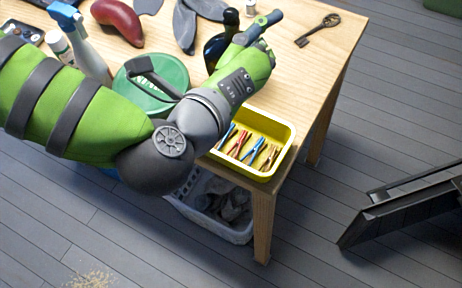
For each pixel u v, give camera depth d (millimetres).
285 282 1437
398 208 1093
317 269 1452
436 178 1590
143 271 1491
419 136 1687
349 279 1427
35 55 320
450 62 1864
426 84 1813
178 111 383
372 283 1415
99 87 338
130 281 1476
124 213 1609
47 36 861
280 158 719
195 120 374
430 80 1822
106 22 960
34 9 1062
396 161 1638
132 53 961
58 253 1547
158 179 345
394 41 1949
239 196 1537
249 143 814
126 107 344
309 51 926
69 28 747
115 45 978
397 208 1091
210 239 1533
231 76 439
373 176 1613
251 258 1487
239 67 445
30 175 1724
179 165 351
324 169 1643
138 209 1613
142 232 1565
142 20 1013
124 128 332
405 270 1429
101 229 1583
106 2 936
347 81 1852
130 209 1616
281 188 1615
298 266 1461
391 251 1465
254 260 1483
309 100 859
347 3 2097
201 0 1005
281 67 909
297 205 1575
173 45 964
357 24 957
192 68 925
